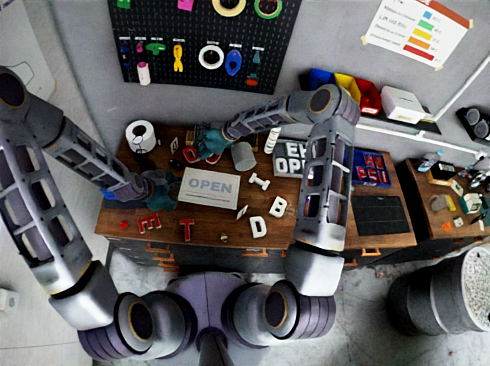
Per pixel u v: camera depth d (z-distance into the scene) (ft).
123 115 4.434
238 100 4.235
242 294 1.992
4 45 1.827
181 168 4.223
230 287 2.182
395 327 6.014
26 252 1.040
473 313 3.782
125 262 5.879
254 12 2.828
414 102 3.604
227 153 4.579
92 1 2.505
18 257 2.439
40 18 2.297
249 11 2.815
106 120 4.518
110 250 5.782
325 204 1.583
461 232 4.677
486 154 5.162
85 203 4.457
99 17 2.725
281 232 3.953
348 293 6.429
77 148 1.520
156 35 3.092
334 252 1.548
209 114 4.517
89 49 3.136
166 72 3.608
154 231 3.599
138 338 1.242
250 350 1.909
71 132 1.484
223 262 5.070
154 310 1.596
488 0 2.168
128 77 3.685
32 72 2.447
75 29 2.806
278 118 2.525
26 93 1.054
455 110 4.151
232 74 3.491
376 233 4.209
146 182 2.470
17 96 0.964
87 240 4.559
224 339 1.909
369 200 4.565
